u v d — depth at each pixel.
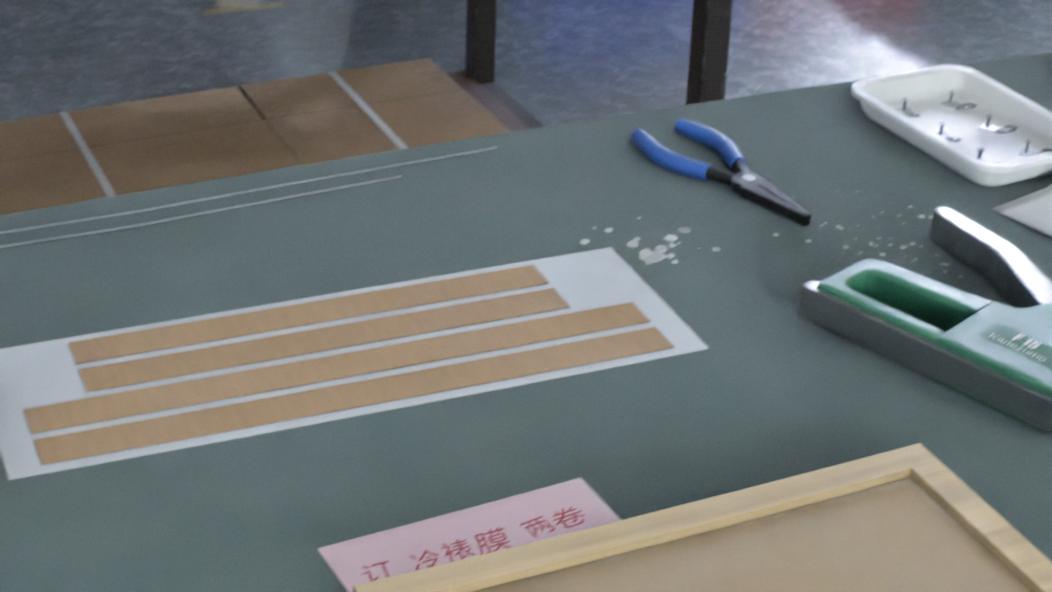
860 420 1.052
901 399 1.073
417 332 1.120
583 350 1.108
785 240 1.243
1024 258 1.176
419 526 0.952
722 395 1.072
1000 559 0.913
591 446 1.022
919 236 1.255
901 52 3.928
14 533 0.933
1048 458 1.022
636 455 1.016
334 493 0.976
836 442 1.032
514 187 1.300
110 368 1.073
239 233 1.228
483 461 1.007
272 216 1.251
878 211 1.287
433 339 1.114
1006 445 1.033
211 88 3.636
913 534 0.931
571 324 1.134
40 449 0.998
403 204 1.272
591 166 1.334
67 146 2.836
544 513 0.966
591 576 0.895
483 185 1.301
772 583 0.894
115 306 1.139
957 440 1.036
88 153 2.812
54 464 0.988
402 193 1.286
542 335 1.122
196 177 2.751
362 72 3.118
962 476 1.005
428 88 3.067
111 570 0.911
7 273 1.171
